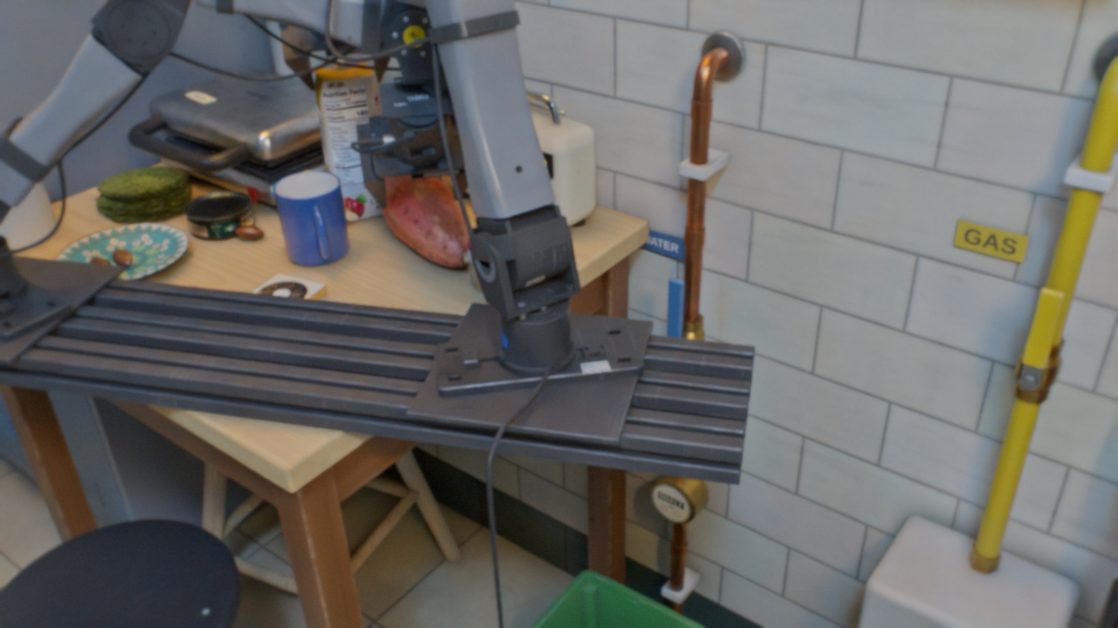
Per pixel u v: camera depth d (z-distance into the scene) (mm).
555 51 1251
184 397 942
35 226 1248
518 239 828
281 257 1212
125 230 1247
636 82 1196
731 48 1085
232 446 923
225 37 1535
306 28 952
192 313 1045
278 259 1207
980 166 984
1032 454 1088
